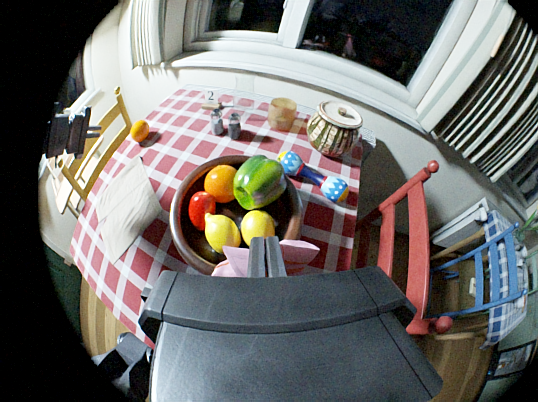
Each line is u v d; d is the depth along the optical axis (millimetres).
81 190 217
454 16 279
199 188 334
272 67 588
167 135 430
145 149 382
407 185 456
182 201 281
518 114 307
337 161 532
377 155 865
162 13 240
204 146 444
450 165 775
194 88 624
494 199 833
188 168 398
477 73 305
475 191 847
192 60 547
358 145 598
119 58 380
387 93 728
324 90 655
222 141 468
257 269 84
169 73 601
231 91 661
